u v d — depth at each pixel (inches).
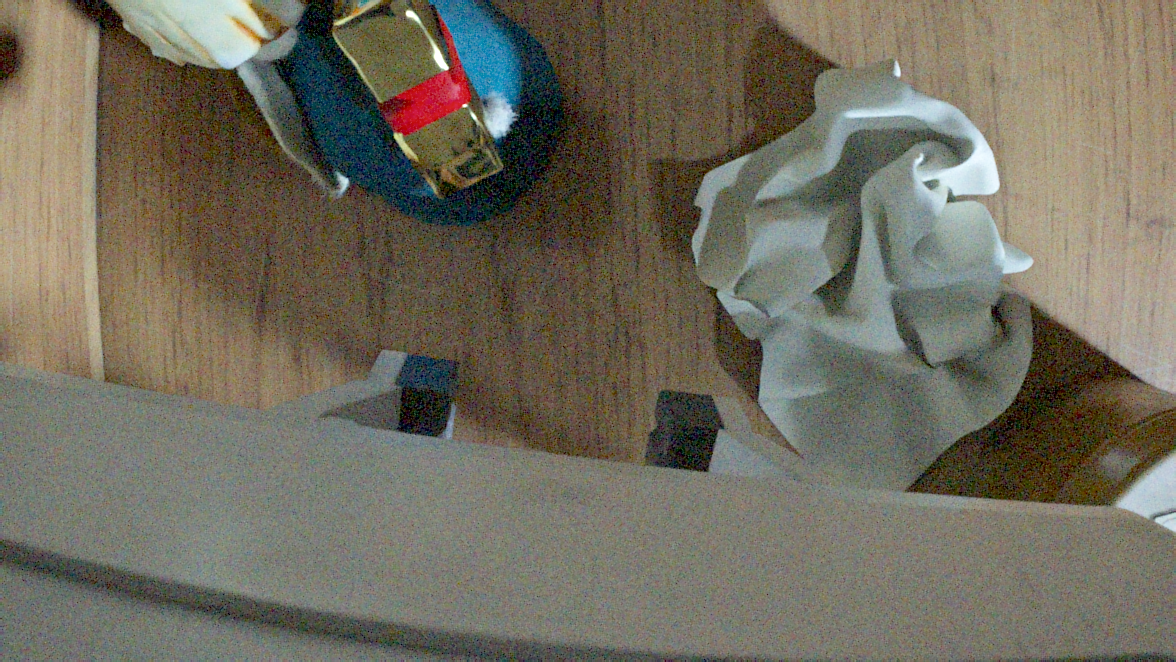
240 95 5.24
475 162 4.78
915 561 3.62
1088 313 9.21
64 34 9.20
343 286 10.03
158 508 3.00
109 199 10.25
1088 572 3.69
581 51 9.50
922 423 9.47
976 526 4.00
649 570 3.29
